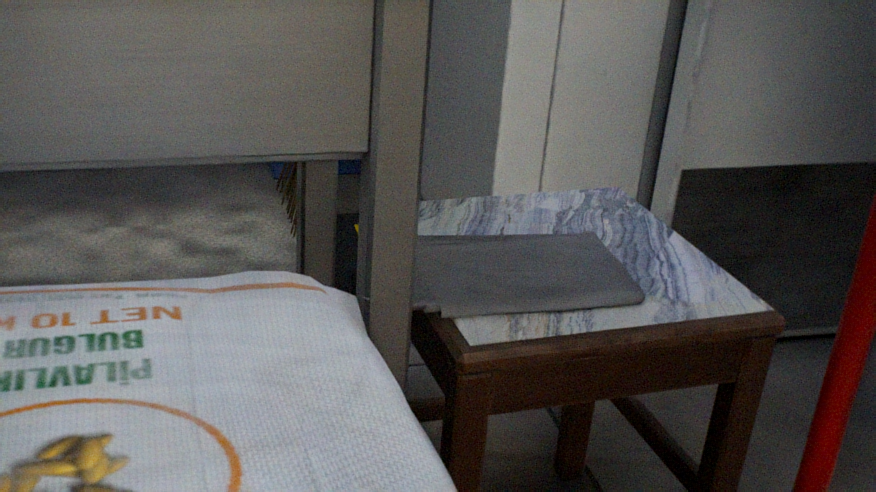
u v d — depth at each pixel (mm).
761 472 1467
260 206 2224
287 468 425
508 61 1525
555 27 1517
